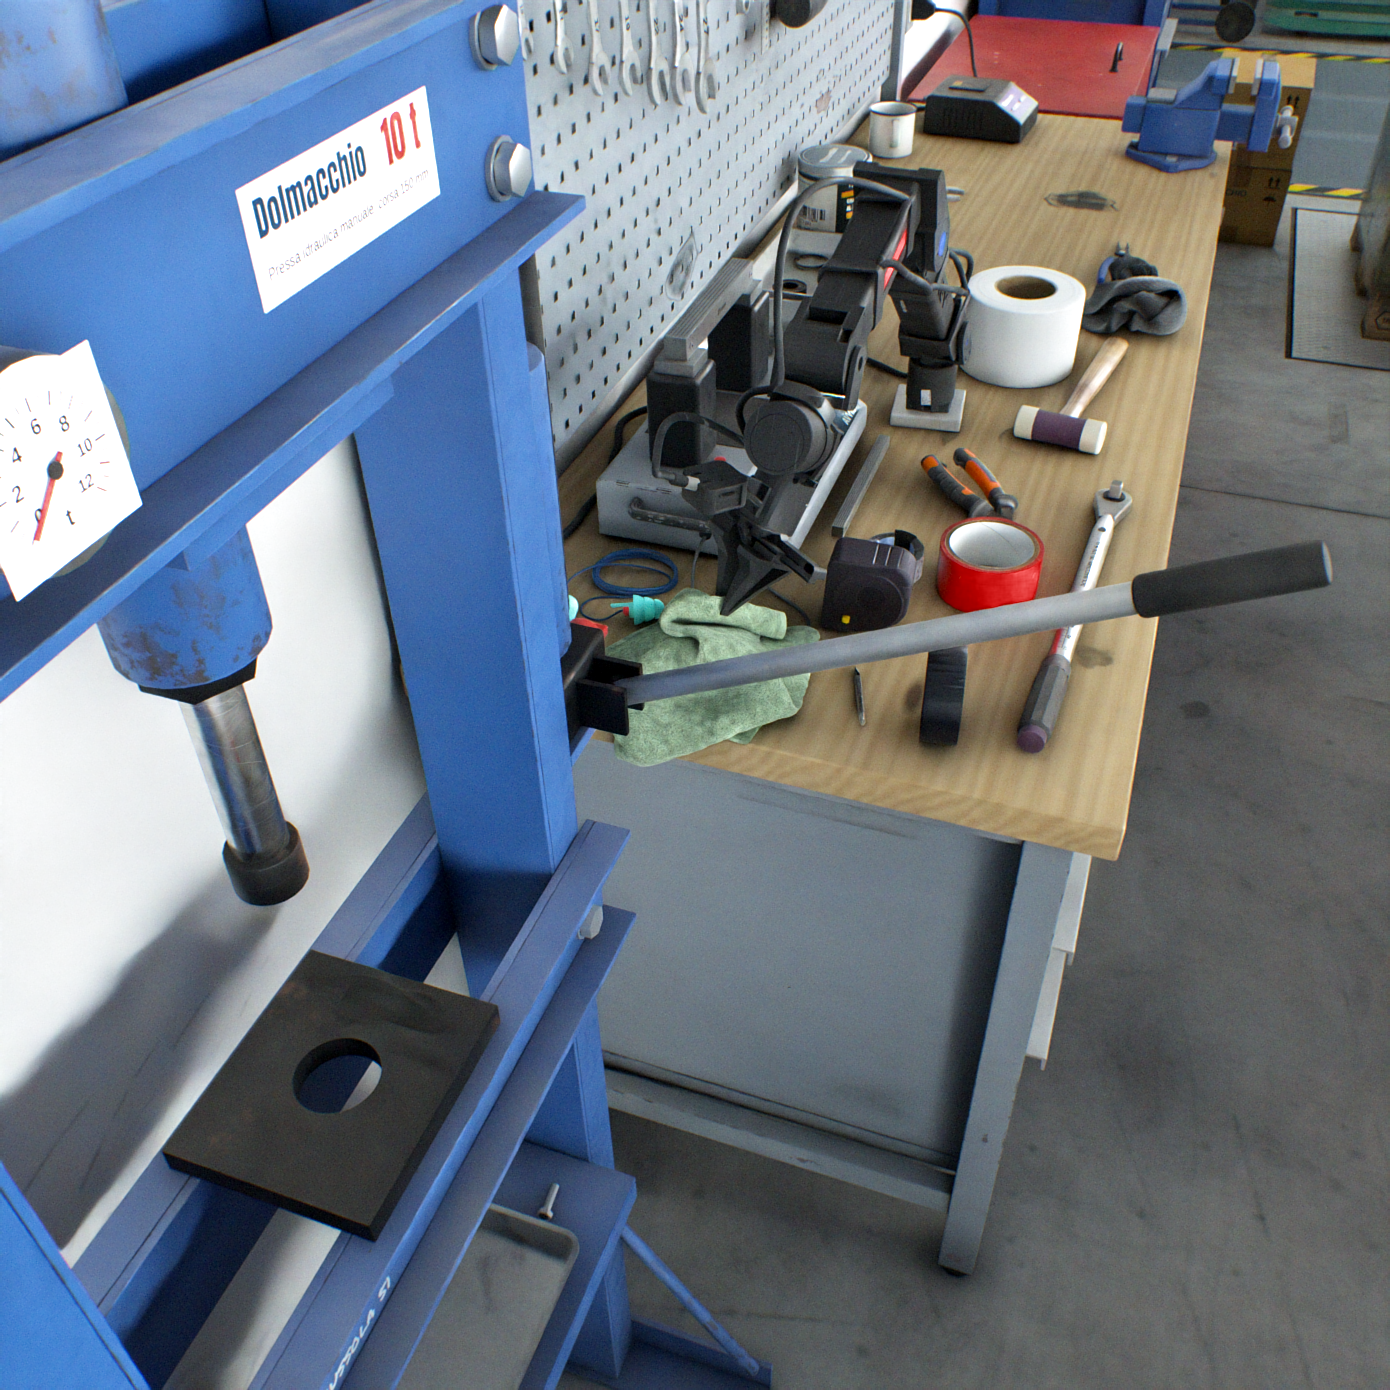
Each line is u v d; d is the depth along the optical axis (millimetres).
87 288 451
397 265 629
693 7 1609
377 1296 857
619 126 1476
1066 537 1456
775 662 938
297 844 725
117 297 465
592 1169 1284
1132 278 1848
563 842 1037
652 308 1687
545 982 947
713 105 1744
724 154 1825
